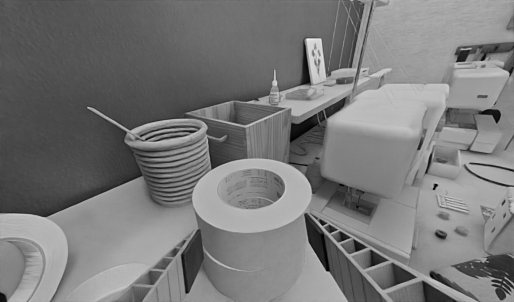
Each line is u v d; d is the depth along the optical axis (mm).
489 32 1124
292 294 211
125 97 421
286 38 800
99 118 398
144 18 415
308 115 561
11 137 327
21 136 334
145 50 429
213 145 460
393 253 357
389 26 1339
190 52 504
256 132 397
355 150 353
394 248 360
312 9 893
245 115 583
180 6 462
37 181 360
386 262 77
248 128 374
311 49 932
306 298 207
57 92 349
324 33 1042
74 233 305
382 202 462
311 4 877
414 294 66
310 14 891
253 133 390
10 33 304
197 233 133
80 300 156
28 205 361
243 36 624
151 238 284
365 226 403
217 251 187
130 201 361
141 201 359
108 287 161
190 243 120
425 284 67
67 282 241
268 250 175
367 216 426
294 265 206
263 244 170
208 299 211
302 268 234
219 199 202
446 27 1202
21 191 350
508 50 1101
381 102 452
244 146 390
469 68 824
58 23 334
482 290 349
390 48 1372
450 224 524
